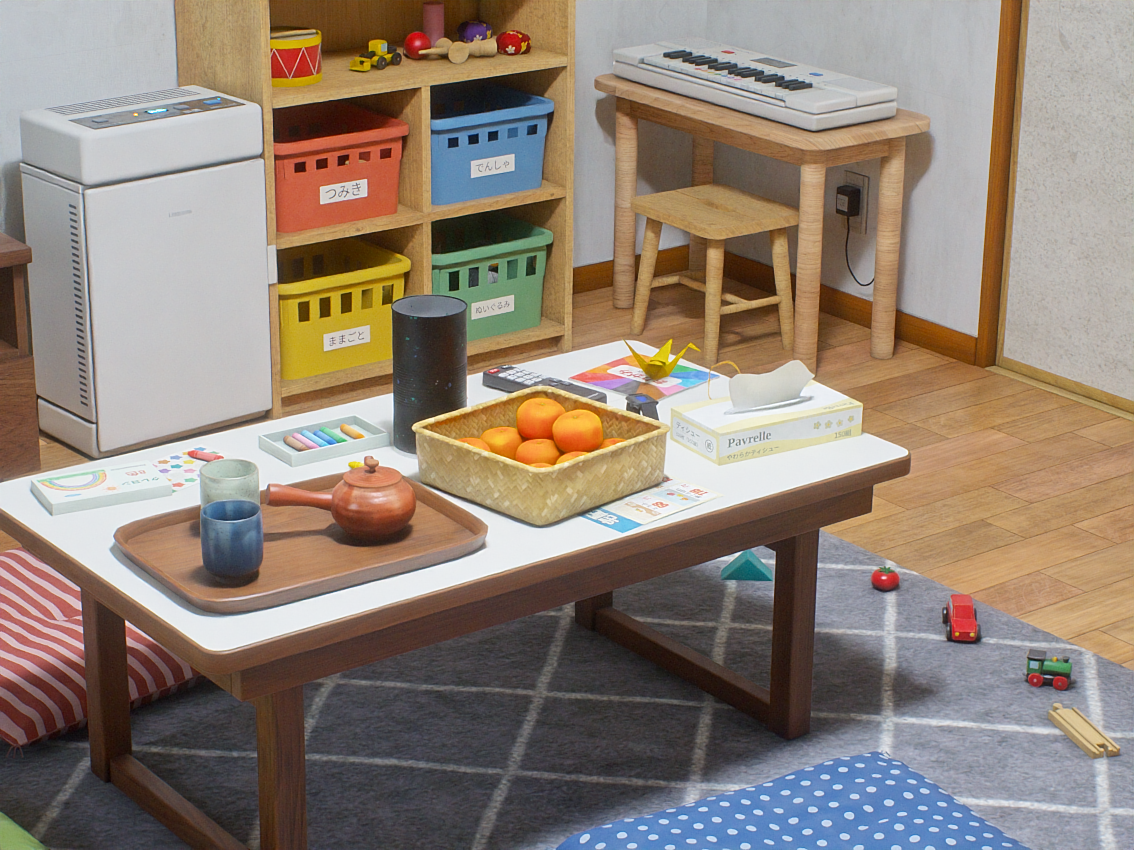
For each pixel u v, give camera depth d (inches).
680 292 217.41
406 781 132.76
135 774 130.07
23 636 142.83
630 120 207.09
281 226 183.15
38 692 136.43
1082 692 143.76
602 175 215.08
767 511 127.63
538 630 150.83
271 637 110.82
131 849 125.76
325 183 183.85
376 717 139.75
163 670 140.38
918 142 199.75
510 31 193.54
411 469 130.37
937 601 155.56
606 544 121.45
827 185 209.25
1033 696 143.20
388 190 187.53
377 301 189.62
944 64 195.78
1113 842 127.54
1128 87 182.98
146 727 138.33
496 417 131.81
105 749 131.44
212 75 182.63
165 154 172.84
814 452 133.39
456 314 129.59
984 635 150.89
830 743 137.41
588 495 124.30
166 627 112.04
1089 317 190.40
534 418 128.33
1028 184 192.65
